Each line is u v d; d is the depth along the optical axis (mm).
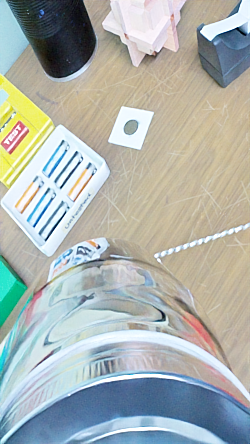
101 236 435
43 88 564
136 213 431
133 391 60
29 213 478
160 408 60
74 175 478
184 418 61
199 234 397
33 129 489
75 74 546
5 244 476
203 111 454
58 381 63
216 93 458
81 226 449
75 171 480
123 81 516
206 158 428
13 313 434
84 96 529
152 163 450
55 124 527
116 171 462
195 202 412
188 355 72
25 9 459
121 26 483
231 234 386
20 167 487
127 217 433
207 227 397
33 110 502
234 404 62
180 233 404
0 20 566
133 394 60
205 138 439
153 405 60
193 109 460
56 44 501
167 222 414
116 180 457
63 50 511
